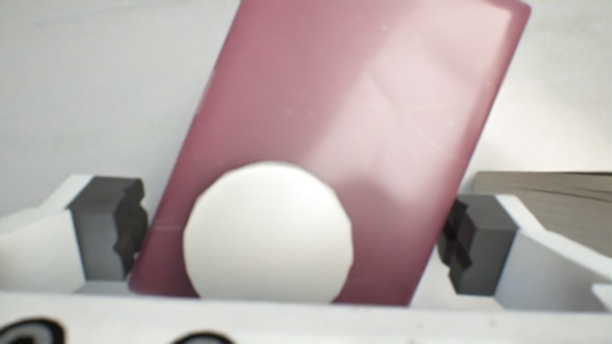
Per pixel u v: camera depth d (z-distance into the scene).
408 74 0.091
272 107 0.091
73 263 0.085
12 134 0.273
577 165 0.287
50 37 0.272
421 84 0.092
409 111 0.092
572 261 0.075
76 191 0.087
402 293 0.093
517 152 0.285
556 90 0.285
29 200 0.275
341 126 0.092
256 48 0.090
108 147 0.276
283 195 0.075
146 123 0.276
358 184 0.092
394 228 0.093
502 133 0.285
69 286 0.085
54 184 0.275
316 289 0.076
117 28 0.273
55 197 0.084
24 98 0.273
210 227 0.075
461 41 0.092
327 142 0.092
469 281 0.091
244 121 0.091
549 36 0.283
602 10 0.284
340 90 0.091
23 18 0.271
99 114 0.275
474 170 0.285
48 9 0.271
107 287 0.279
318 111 0.091
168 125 0.276
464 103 0.092
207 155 0.090
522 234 0.083
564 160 0.287
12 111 0.273
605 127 0.287
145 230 0.101
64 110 0.274
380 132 0.092
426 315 0.051
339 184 0.092
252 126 0.091
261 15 0.090
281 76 0.091
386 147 0.092
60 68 0.273
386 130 0.092
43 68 0.272
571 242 0.081
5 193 0.274
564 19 0.283
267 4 0.090
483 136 0.284
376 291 0.093
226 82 0.090
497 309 0.289
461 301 0.288
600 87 0.286
